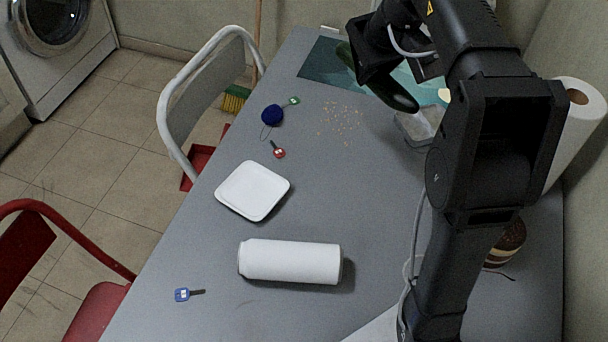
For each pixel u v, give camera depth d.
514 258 0.772
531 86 0.331
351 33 0.619
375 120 0.970
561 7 1.229
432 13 0.413
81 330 0.933
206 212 0.811
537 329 0.692
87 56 2.061
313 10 1.746
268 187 0.839
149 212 1.659
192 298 0.709
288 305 0.708
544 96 0.327
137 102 2.021
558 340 0.681
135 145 1.860
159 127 0.922
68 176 1.748
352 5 1.671
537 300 0.723
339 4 1.687
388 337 0.664
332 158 0.900
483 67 0.339
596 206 0.715
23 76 1.723
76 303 1.427
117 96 2.042
